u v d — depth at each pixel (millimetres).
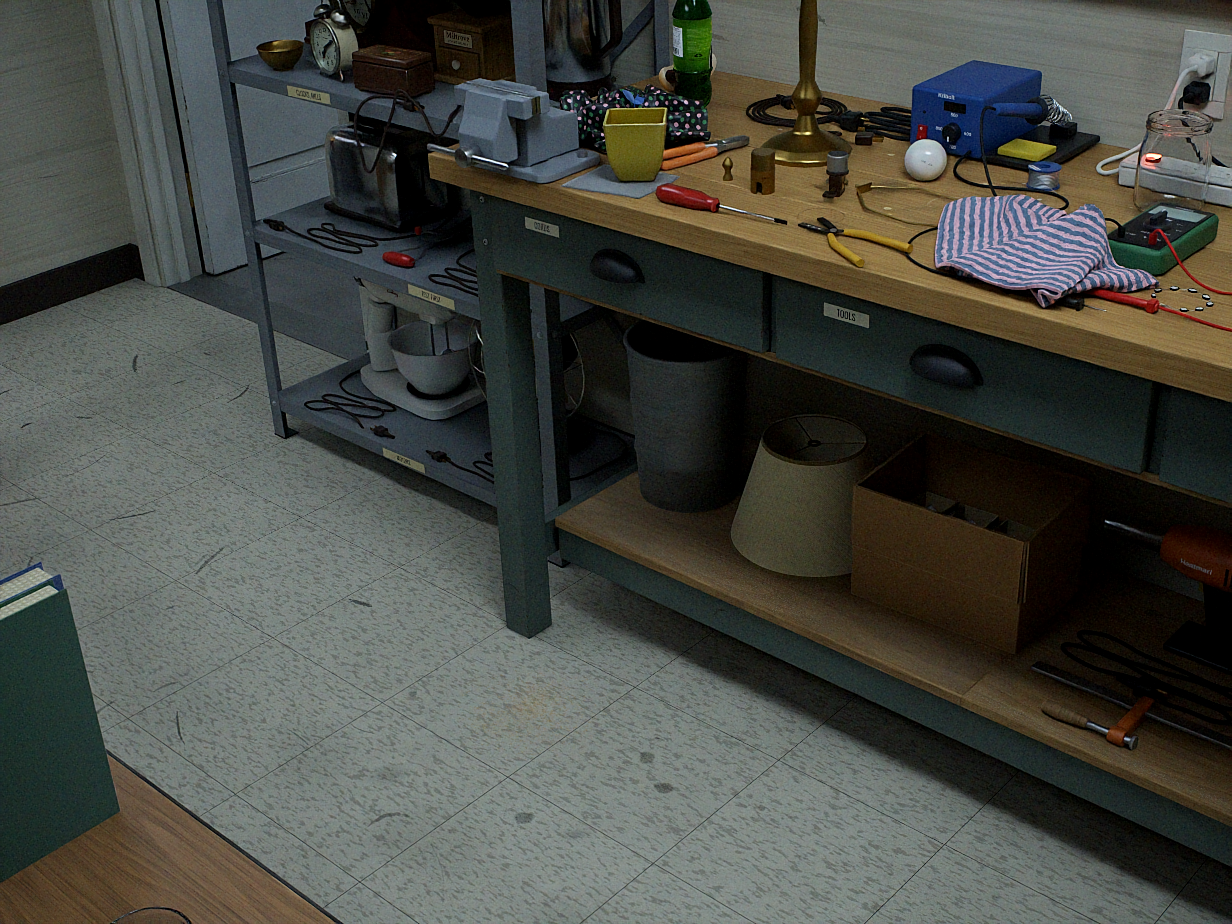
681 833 2395
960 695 2309
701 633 2852
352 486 3379
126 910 1206
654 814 2435
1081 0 2296
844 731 2592
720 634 2847
